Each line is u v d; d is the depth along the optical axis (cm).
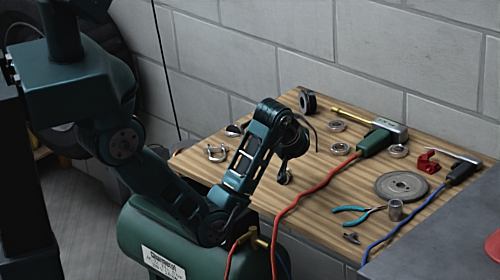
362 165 237.9
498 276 183.6
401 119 253.5
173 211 193.9
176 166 244.7
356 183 231.4
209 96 310.3
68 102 164.9
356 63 256.5
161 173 187.6
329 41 260.1
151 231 302.1
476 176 230.2
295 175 236.4
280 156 215.9
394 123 245.8
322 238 214.2
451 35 229.9
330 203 225.2
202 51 302.6
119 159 179.1
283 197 228.8
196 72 309.6
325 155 243.1
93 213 369.6
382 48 247.5
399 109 252.4
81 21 311.1
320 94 270.4
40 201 171.6
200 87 311.7
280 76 280.7
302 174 236.5
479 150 238.9
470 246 191.9
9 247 173.6
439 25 231.2
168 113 331.5
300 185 232.5
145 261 306.1
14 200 169.6
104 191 382.0
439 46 233.9
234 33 287.6
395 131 243.3
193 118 322.0
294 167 239.5
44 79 164.5
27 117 167.3
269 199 228.5
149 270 323.5
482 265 186.7
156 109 335.8
